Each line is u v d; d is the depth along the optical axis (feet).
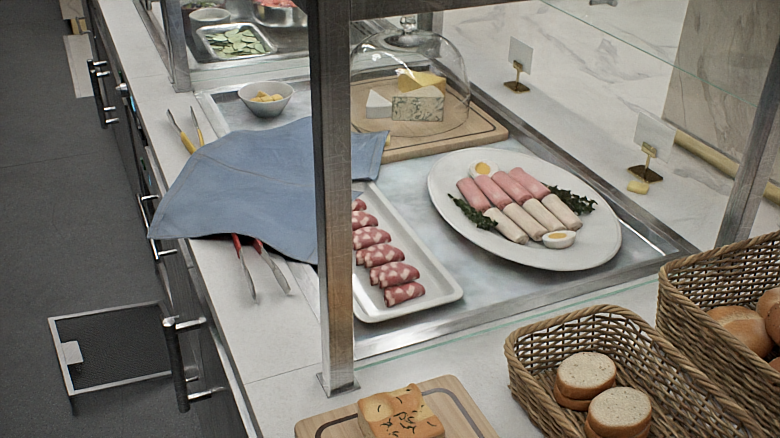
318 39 2.107
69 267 8.397
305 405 2.811
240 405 3.365
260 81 5.219
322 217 2.450
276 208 3.957
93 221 9.201
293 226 3.823
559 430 2.556
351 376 2.859
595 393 2.736
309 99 5.378
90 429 6.445
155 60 5.773
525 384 2.664
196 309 4.243
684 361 2.706
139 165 6.996
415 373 2.966
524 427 2.743
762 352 2.941
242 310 3.271
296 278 3.459
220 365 3.652
